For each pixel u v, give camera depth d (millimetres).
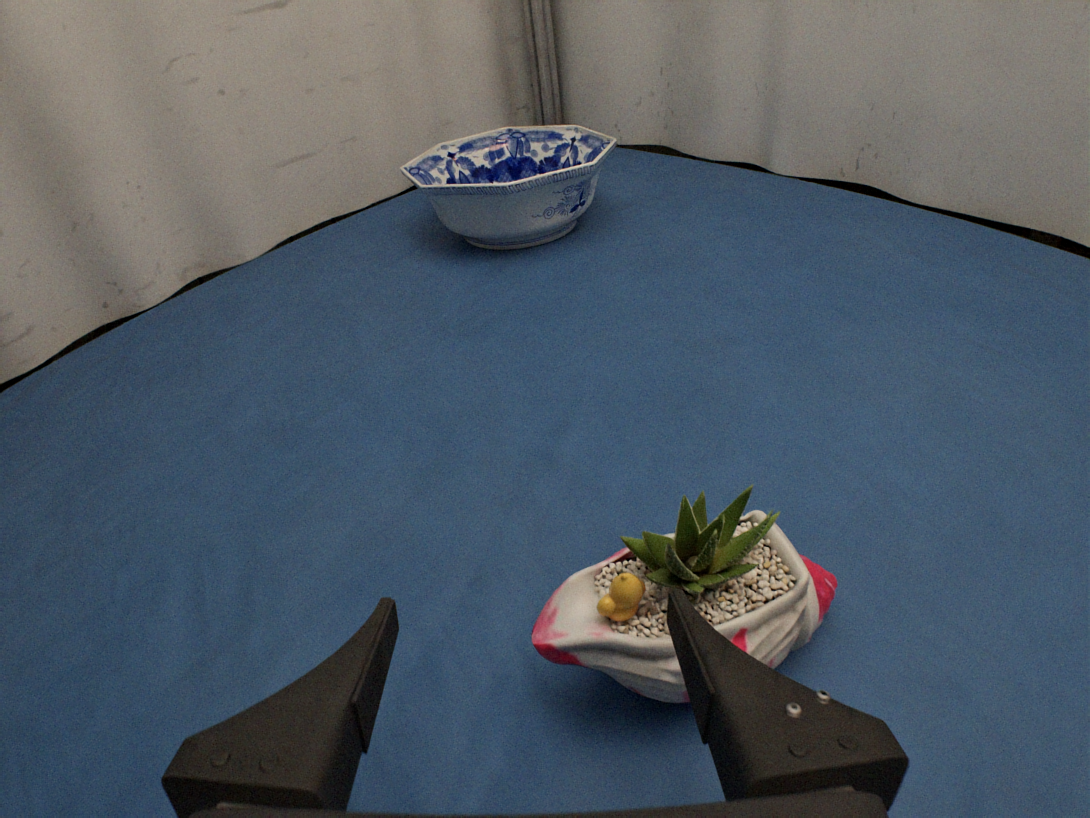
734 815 103
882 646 249
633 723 241
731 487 336
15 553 358
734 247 571
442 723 250
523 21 864
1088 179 490
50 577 338
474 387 439
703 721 147
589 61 836
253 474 394
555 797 221
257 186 690
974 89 514
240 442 423
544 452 377
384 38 720
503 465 372
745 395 396
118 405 489
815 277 510
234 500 376
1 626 309
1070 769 189
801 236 577
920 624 254
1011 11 448
